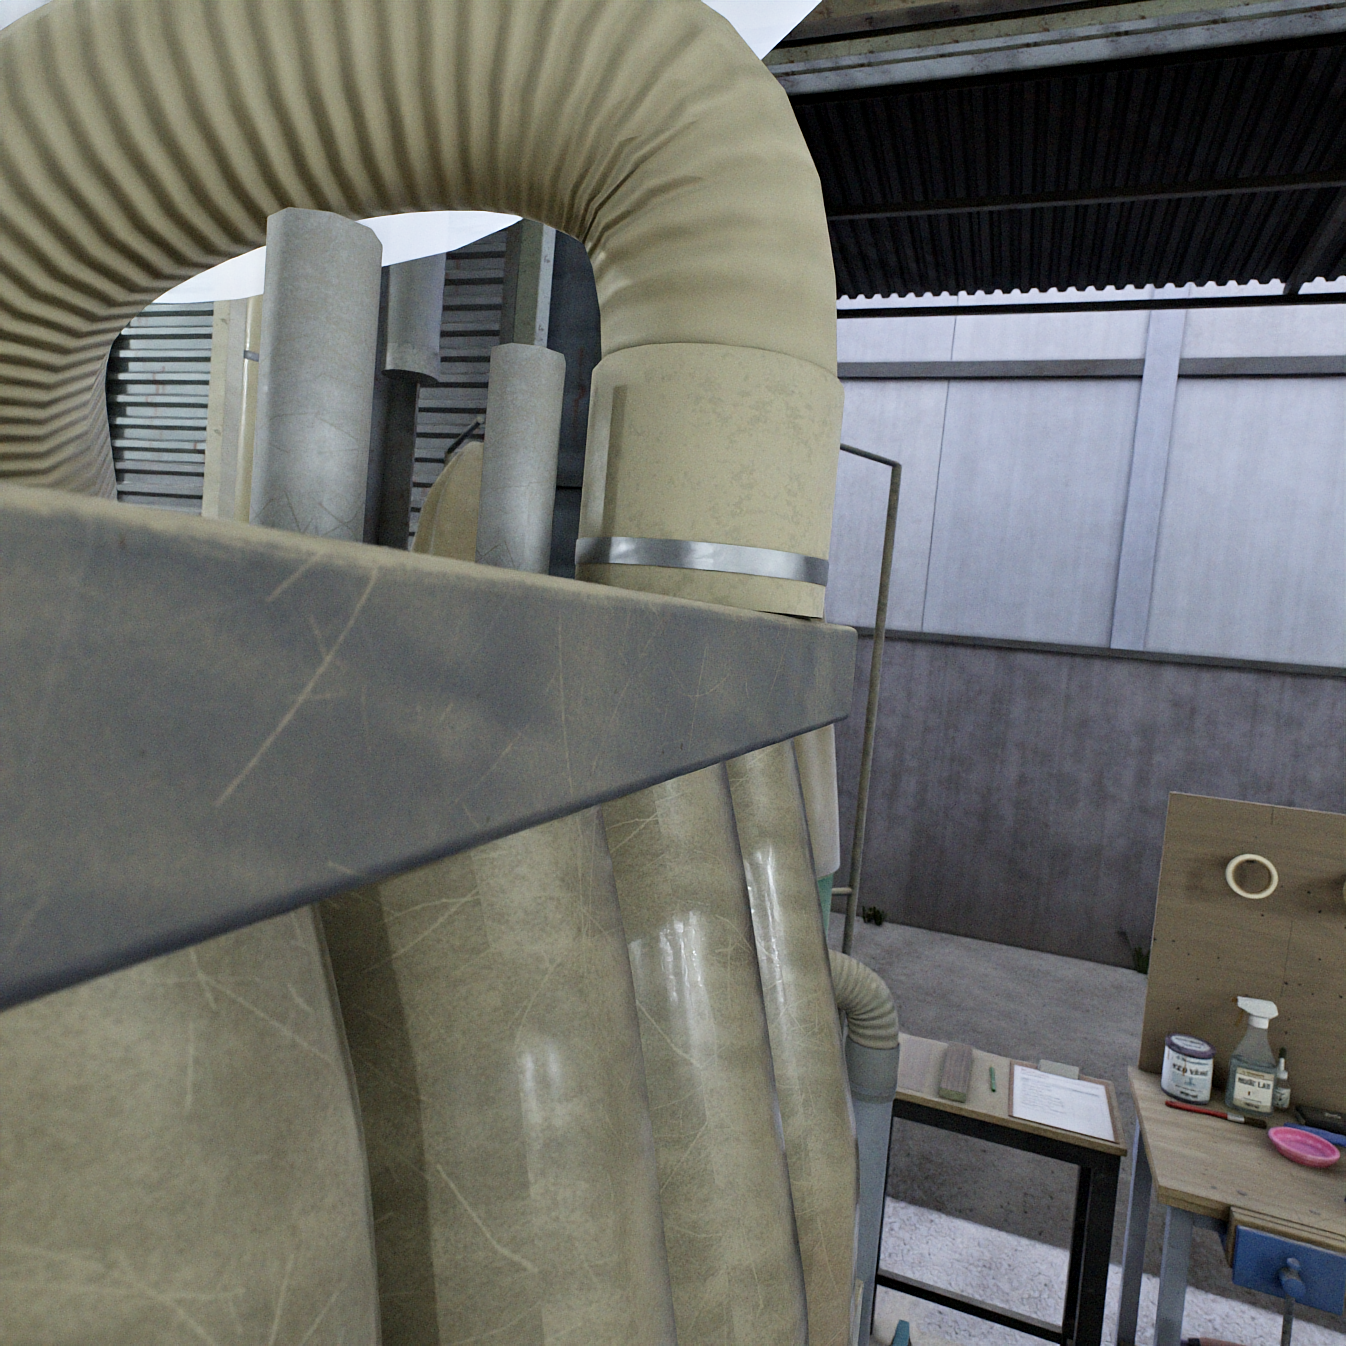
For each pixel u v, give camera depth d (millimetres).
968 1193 3392
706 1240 384
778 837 545
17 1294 144
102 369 585
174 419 3656
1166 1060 2354
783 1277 403
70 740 113
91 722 115
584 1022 288
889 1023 1938
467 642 189
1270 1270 1823
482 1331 260
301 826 150
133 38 423
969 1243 3111
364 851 166
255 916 145
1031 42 2540
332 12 420
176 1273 155
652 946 400
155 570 121
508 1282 262
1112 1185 2184
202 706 130
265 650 139
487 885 273
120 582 117
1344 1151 2153
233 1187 164
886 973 5546
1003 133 3585
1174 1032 2442
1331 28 2384
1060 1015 5157
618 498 455
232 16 419
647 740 287
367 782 165
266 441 316
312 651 149
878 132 3695
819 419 457
